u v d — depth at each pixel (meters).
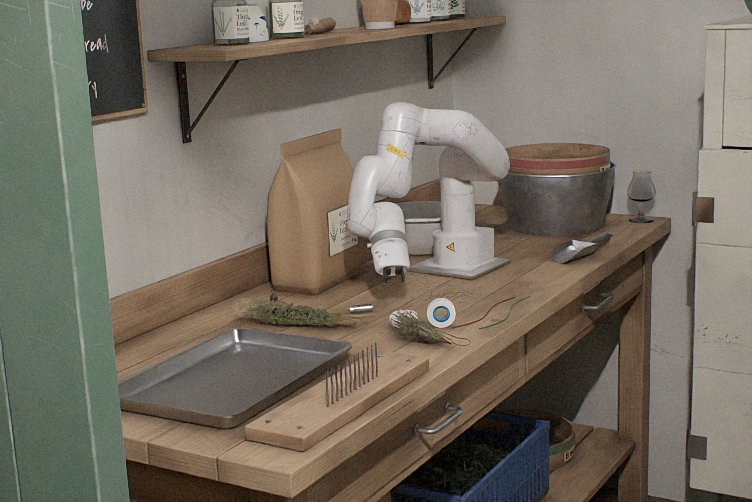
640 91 3.167
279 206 2.525
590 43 3.208
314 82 2.816
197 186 2.465
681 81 3.103
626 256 2.868
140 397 1.955
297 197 2.497
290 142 2.499
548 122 3.326
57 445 1.013
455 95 3.459
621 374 3.246
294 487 1.648
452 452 2.969
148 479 1.877
